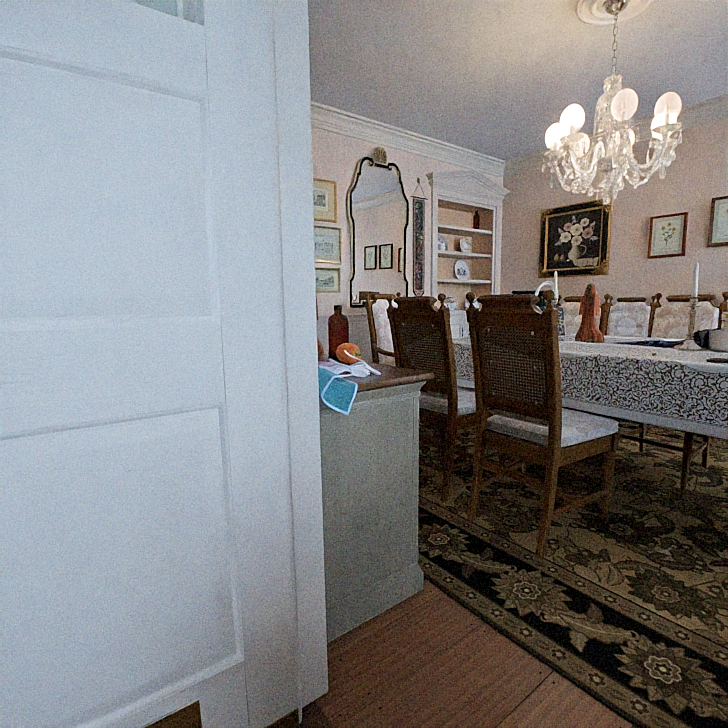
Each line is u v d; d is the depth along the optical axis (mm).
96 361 669
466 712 1022
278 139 847
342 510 1244
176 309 738
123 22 638
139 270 693
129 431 715
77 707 706
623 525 1851
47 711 680
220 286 769
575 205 4201
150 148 682
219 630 846
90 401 670
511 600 1399
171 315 736
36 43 581
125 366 694
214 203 747
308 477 977
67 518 671
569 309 2986
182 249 728
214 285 767
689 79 2942
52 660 678
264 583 889
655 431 3156
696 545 1684
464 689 1085
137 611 749
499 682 1103
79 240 641
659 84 3021
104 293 668
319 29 2390
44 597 663
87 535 690
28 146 593
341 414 1204
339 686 1100
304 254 910
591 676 1103
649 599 1386
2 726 640
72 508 674
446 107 3391
